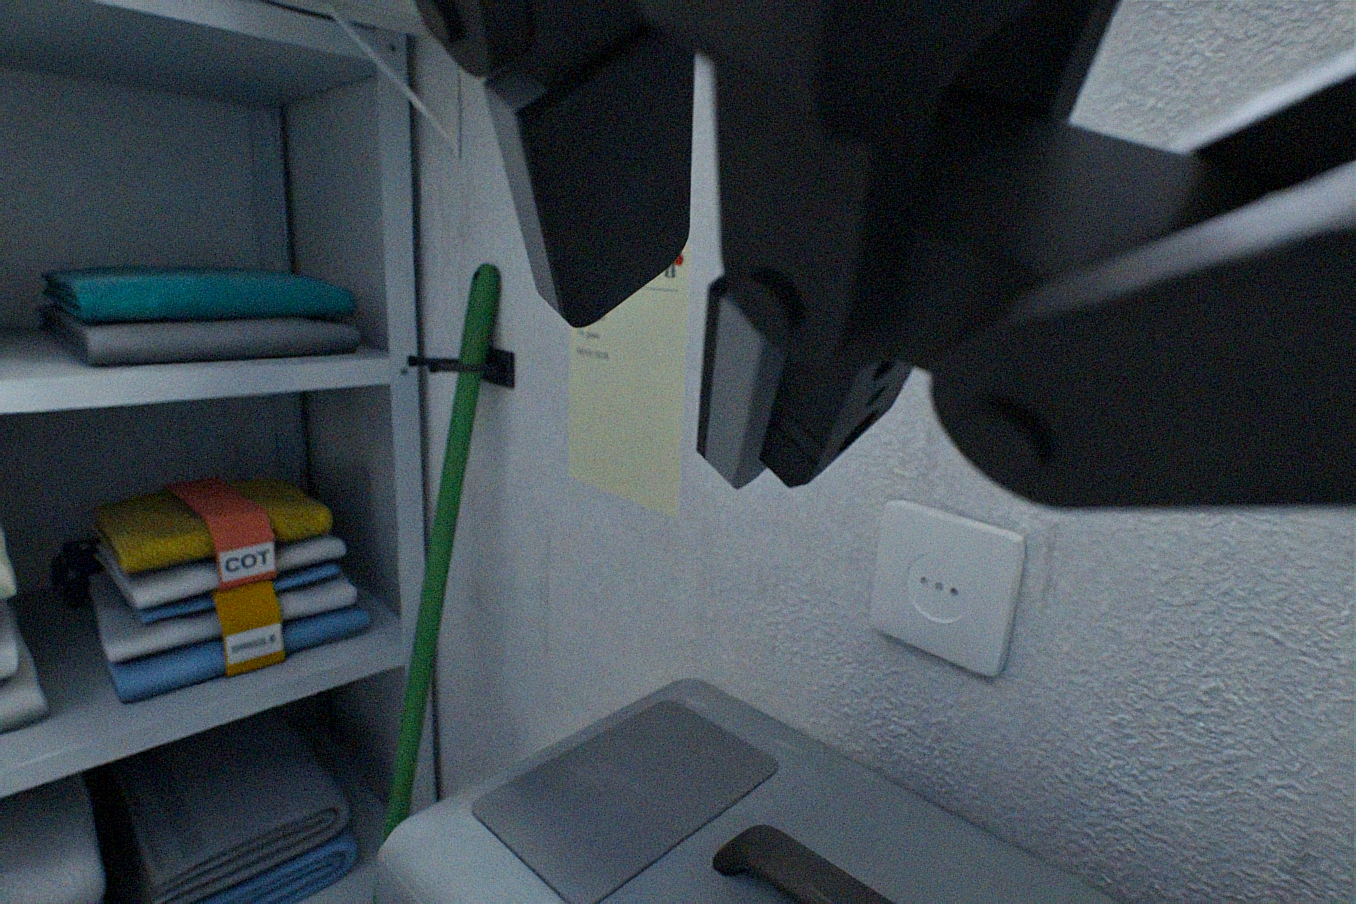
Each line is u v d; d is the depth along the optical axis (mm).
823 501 508
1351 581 316
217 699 814
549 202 82
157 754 1043
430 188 831
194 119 1054
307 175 1083
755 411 76
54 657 877
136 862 932
